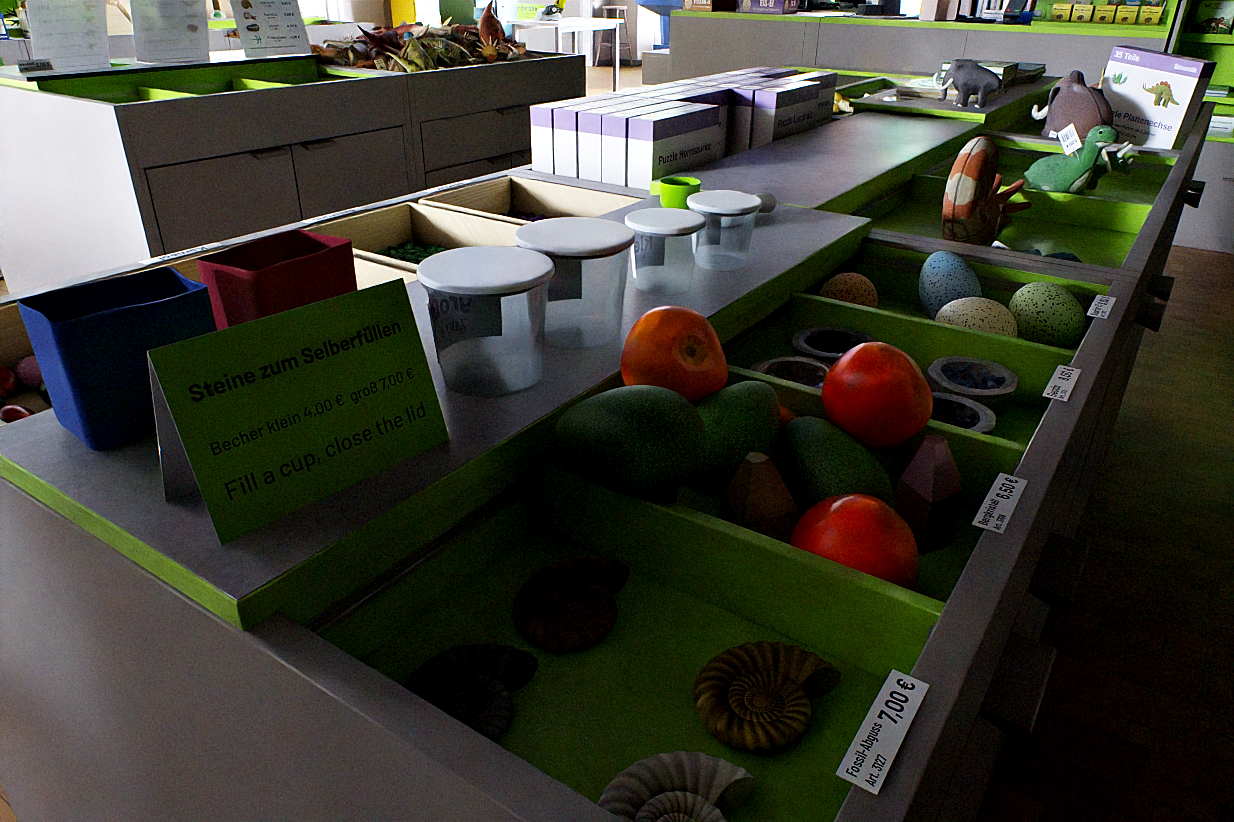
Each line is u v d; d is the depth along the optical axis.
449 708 0.448
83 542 0.484
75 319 0.487
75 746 0.678
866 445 0.612
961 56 4.432
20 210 2.335
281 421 0.462
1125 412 2.615
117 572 0.471
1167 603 1.821
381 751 0.368
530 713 0.458
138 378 0.523
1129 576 1.901
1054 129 1.763
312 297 0.611
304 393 0.471
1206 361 2.972
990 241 1.214
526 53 2.973
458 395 0.599
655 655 0.498
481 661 0.468
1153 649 1.696
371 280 0.910
